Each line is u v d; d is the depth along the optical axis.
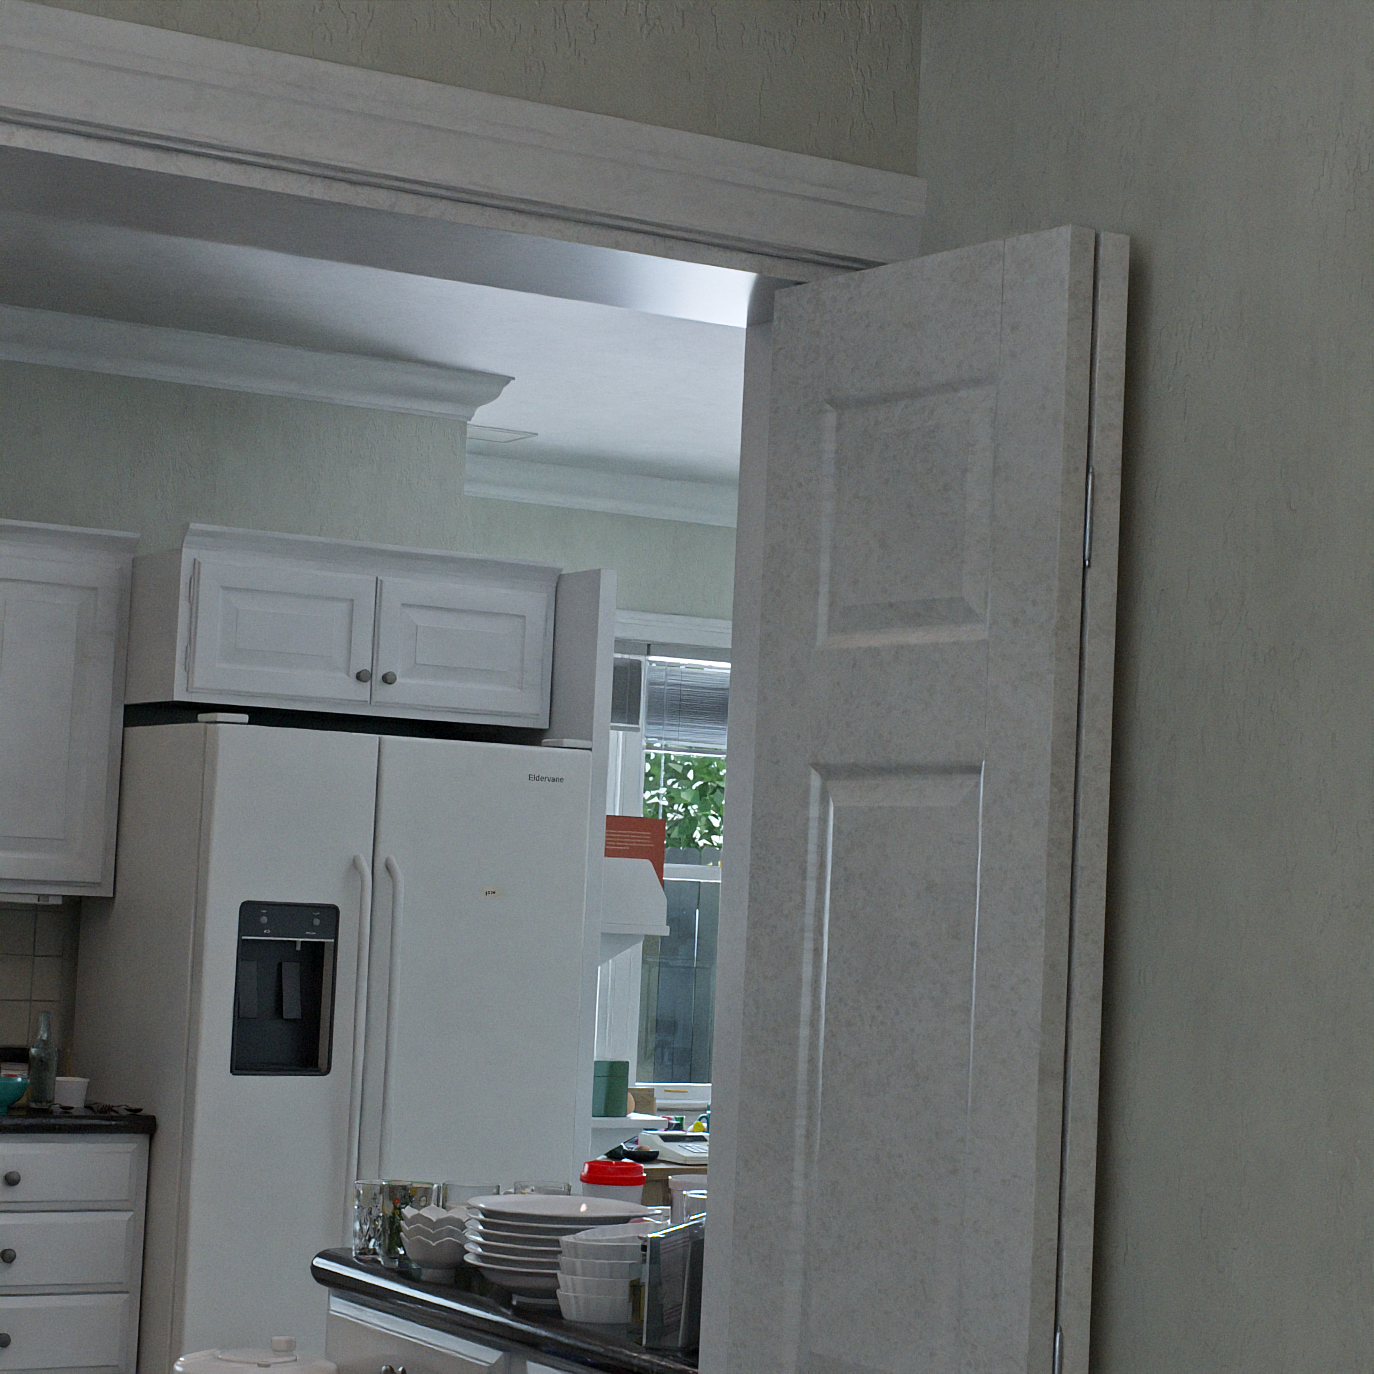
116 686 6.813
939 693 2.671
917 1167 2.648
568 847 6.786
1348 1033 2.364
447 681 6.894
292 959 6.547
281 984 6.513
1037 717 2.563
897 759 2.711
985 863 2.603
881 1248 2.679
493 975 6.678
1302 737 2.434
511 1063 6.693
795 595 2.854
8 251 6.339
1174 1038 2.539
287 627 6.691
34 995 6.998
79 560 6.779
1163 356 2.618
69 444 7.095
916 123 2.965
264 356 7.290
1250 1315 2.434
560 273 3.017
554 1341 3.651
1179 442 2.591
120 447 7.160
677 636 9.433
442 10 2.702
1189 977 2.528
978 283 2.671
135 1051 6.623
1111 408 2.595
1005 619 2.606
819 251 2.888
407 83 2.658
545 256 2.939
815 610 2.828
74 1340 6.371
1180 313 2.603
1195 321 2.586
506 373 7.561
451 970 6.625
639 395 7.802
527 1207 3.954
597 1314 3.671
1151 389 2.629
